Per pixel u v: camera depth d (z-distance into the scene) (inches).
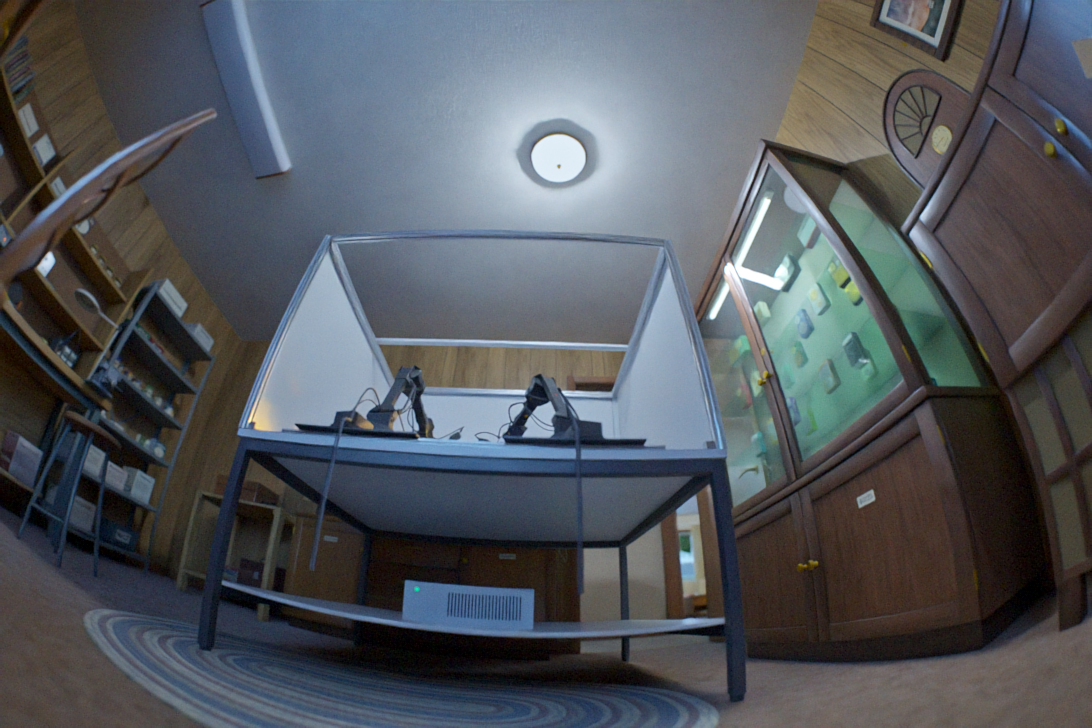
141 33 37.69
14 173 26.65
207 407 116.69
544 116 73.32
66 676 6.51
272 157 73.67
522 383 128.82
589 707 31.95
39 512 39.50
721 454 41.80
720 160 78.67
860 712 14.89
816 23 45.54
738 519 59.67
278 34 51.40
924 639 20.04
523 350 136.06
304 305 56.93
